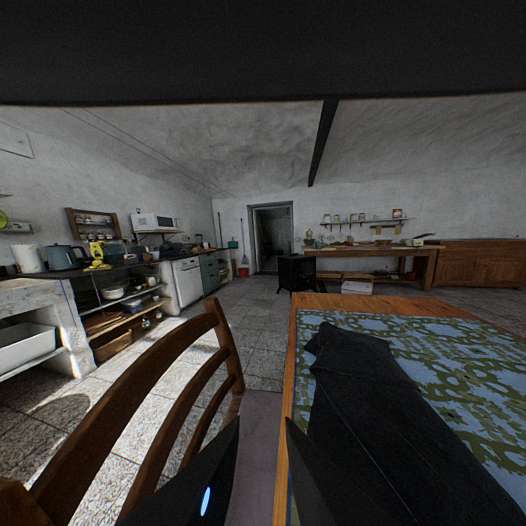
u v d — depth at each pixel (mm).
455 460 182
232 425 68
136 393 247
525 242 2077
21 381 1055
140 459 652
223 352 491
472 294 2141
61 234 1372
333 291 2470
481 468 176
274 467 337
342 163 2583
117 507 536
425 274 2270
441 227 2675
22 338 1037
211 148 2190
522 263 2137
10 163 1136
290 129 1790
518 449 200
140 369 263
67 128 1374
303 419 243
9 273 1126
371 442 203
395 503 159
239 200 3460
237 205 3496
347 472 182
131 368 254
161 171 2300
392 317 521
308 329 474
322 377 298
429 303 611
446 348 376
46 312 979
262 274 3790
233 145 2181
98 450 188
